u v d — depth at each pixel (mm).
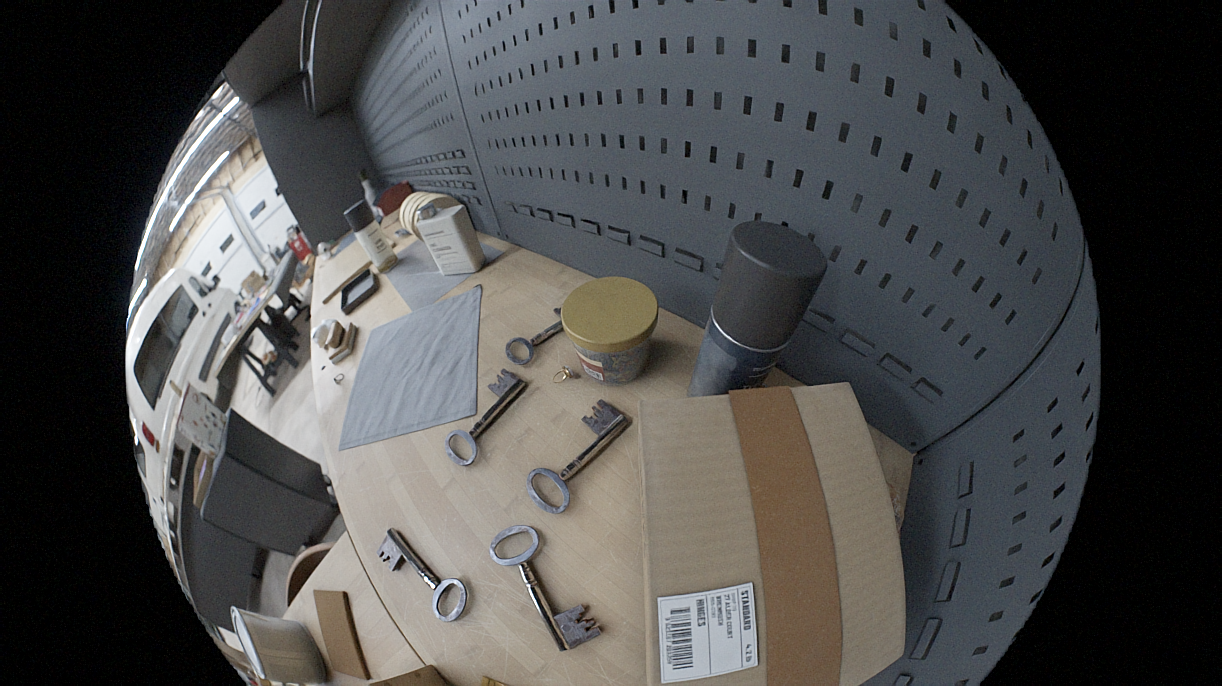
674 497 139
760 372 192
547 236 450
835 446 142
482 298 445
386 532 211
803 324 253
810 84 103
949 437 161
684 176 231
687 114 181
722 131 176
